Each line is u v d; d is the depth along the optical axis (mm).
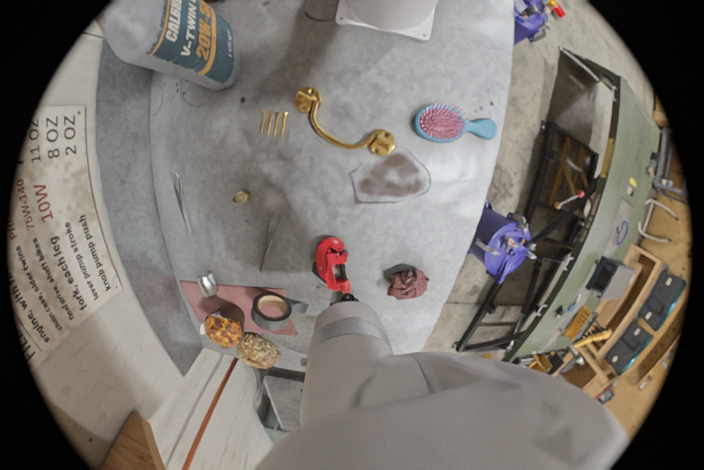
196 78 161
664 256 763
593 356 1567
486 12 150
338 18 174
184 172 272
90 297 164
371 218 301
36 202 72
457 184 272
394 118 239
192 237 324
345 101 231
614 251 664
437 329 1637
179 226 315
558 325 908
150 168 262
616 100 351
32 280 70
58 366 87
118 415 166
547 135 883
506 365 64
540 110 847
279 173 275
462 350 1693
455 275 340
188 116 233
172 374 342
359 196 287
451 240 311
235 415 645
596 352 1382
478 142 243
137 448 147
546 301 870
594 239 645
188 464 248
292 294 369
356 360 122
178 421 324
